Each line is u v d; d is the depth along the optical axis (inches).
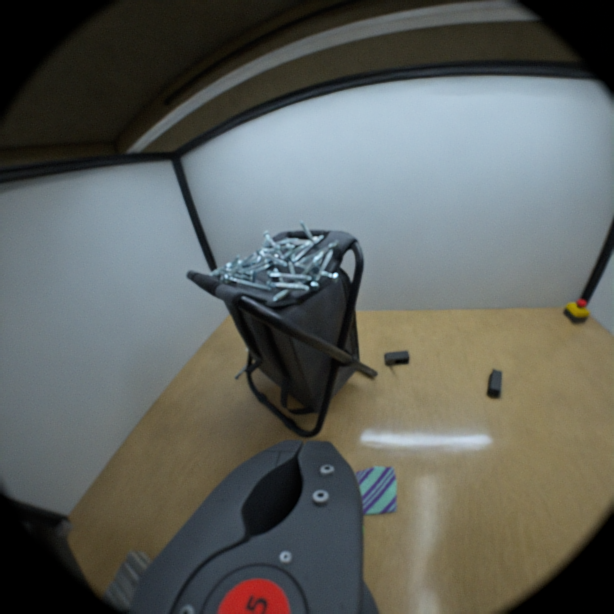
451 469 12.00
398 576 6.99
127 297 21.32
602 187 11.94
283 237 19.71
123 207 19.70
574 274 18.58
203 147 24.41
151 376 23.95
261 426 19.45
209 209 30.33
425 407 17.52
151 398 23.39
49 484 9.24
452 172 18.94
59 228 12.85
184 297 30.69
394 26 8.00
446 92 14.10
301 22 28.03
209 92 13.31
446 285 27.02
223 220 30.90
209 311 36.14
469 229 21.86
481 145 16.01
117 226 19.31
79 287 15.43
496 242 21.35
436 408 17.06
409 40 25.94
